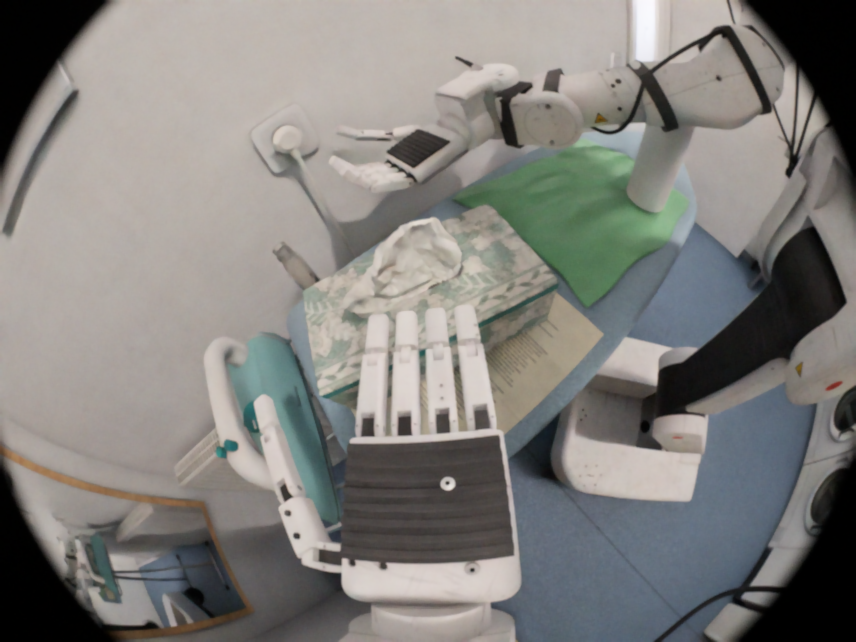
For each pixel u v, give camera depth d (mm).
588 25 323
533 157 481
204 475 489
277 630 321
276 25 156
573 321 302
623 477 538
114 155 126
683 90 113
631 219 352
